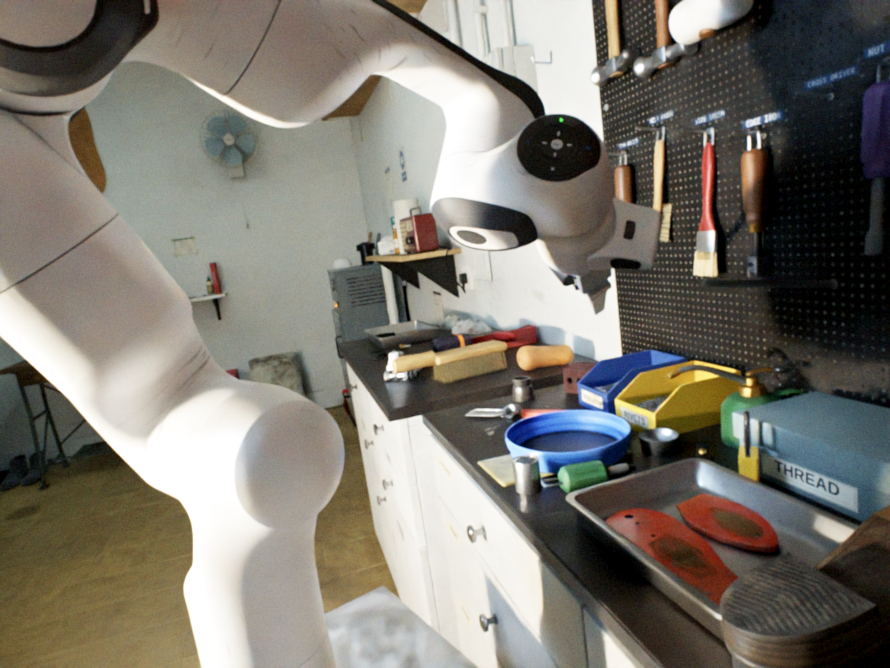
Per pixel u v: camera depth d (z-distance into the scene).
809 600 0.360
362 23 0.467
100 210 0.388
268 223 4.230
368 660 0.693
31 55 0.301
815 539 0.558
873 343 0.711
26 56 0.300
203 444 0.412
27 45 0.298
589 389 1.037
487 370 1.443
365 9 0.477
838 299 0.745
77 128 3.832
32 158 0.357
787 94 0.762
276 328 4.347
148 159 3.970
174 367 0.473
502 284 1.943
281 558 0.461
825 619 0.343
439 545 1.299
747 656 0.354
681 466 0.698
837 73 0.694
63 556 2.658
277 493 0.398
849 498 0.600
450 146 0.587
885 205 0.668
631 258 0.608
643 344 1.176
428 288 2.916
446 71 0.553
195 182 4.066
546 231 0.572
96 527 2.922
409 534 1.390
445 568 1.311
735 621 0.361
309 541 0.492
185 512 2.953
